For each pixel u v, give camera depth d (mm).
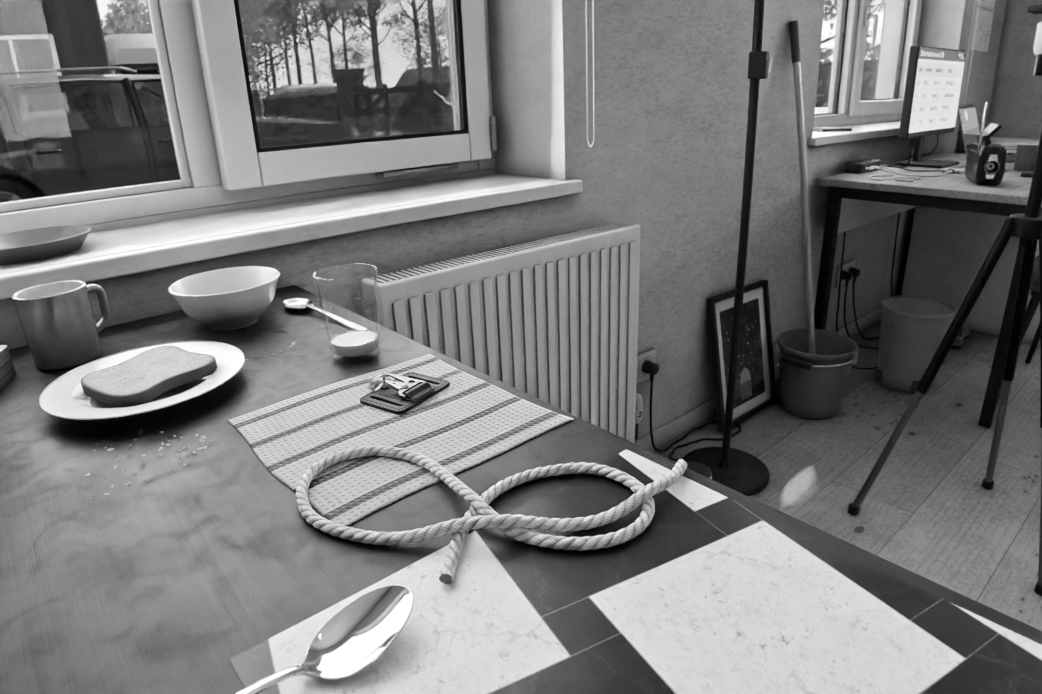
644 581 403
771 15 1845
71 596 404
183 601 399
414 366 743
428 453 560
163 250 945
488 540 447
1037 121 3253
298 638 368
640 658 347
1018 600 1325
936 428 2029
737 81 1813
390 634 354
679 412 2042
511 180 1509
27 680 340
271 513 486
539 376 1427
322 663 347
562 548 431
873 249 2755
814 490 1751
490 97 1589
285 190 1320
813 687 322
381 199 1307
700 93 1718
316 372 741
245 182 1220
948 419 2080
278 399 676
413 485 514
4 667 349
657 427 1980
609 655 349
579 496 492
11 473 550
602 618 375
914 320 2170
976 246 2722
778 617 369
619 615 377
